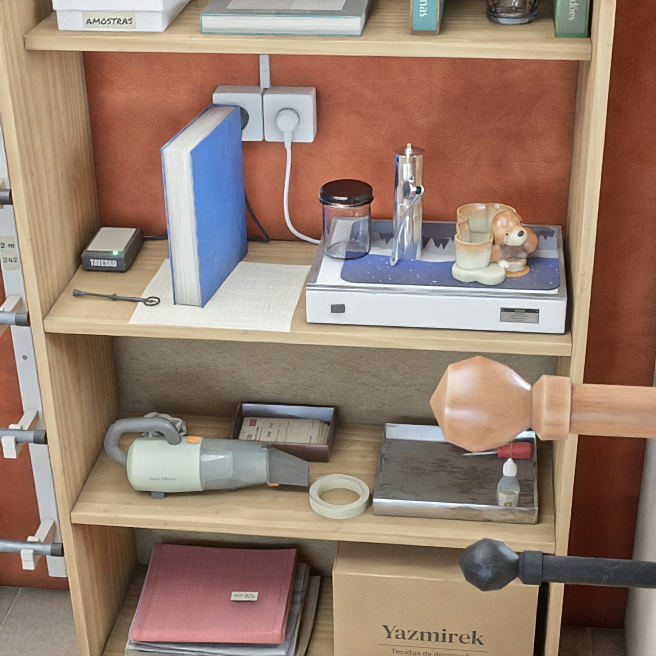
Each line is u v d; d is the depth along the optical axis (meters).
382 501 2.186
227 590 2.486
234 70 2.170
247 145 2.231
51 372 2.097
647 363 2.336
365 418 2.454
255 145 2.230
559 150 2.165
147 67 2.186
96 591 2.403
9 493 2.666
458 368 0.697
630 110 2.117
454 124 2.167
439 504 2.174
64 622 2.684
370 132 2.192
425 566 2.251
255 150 2.234
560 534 2.112
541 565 0.881
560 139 2.156
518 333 1.977
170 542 2.659
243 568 2.540
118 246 2.196
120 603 2.572
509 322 1.966
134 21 1.903
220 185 2.079
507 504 2.193
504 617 2.241
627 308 2.289
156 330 2.025
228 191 2.119
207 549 2.591
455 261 2.049
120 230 2.255
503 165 2.190
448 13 1.970
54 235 2.082
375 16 1.961
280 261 2.220
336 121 2.190
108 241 2.215
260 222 2.299
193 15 1.986
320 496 2.254
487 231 2.095
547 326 1.962
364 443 2.399
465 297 1.956
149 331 2.028
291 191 2.262
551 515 2.193
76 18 1.912
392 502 2.184
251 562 2.554
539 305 1.946
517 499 2.194
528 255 2.064
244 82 2.178
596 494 2.485
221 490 2.275
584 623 2.640
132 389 2.489
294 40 1.855
